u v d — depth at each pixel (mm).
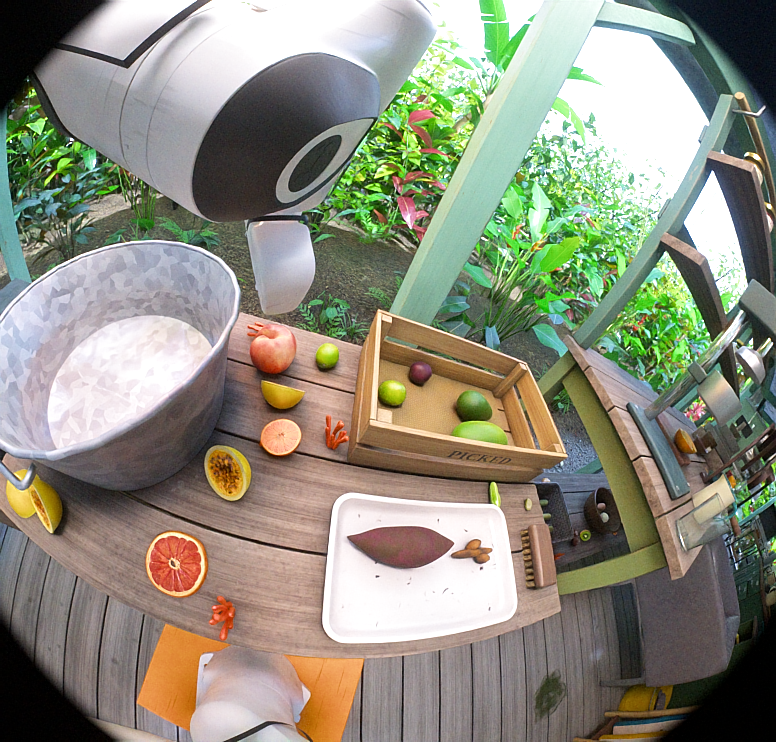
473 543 344
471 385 653
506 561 338
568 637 641
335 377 519
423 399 547
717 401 233
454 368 610
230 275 316
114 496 206
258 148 57
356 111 70
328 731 142
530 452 383
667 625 341
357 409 425
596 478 1139
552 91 234
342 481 377
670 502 256
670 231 306
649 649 330
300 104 52
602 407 455
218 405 332
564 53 170
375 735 283
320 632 211
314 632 209
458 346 562
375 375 379
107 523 178
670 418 626
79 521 152
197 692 121
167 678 117
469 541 366
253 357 415
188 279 362
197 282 363
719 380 235
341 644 206
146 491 238
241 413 387
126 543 178
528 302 3196
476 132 359
